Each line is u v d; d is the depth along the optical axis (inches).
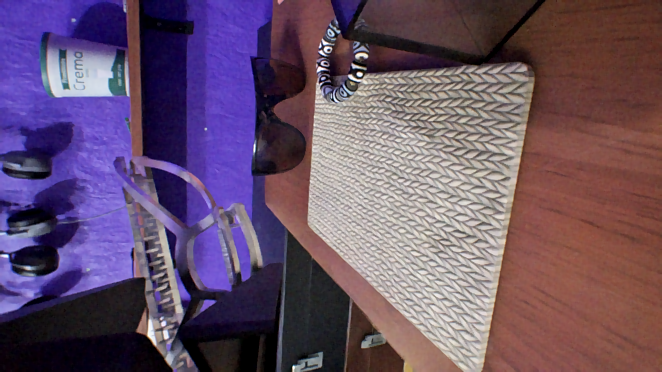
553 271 6.10
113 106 32.38
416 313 9.14
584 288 5.65
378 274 10.74
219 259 39.12
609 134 5.31
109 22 30.98
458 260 7.81
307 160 16.45
